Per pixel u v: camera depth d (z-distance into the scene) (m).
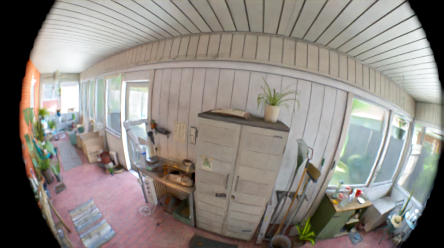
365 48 0.655
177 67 1.521
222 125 1.046
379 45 0.466
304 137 1.318
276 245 1.137
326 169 1.292
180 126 1.646
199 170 1.162
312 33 0.896
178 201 1.840
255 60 1.250
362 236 0.682
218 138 1.067
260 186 1.048
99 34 0.813
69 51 0.728
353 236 0.805
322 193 1.314
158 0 0.624
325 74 1.094
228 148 1.060
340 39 0.774
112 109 2.152
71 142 1.786
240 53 1.278
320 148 1.285
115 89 2.041
